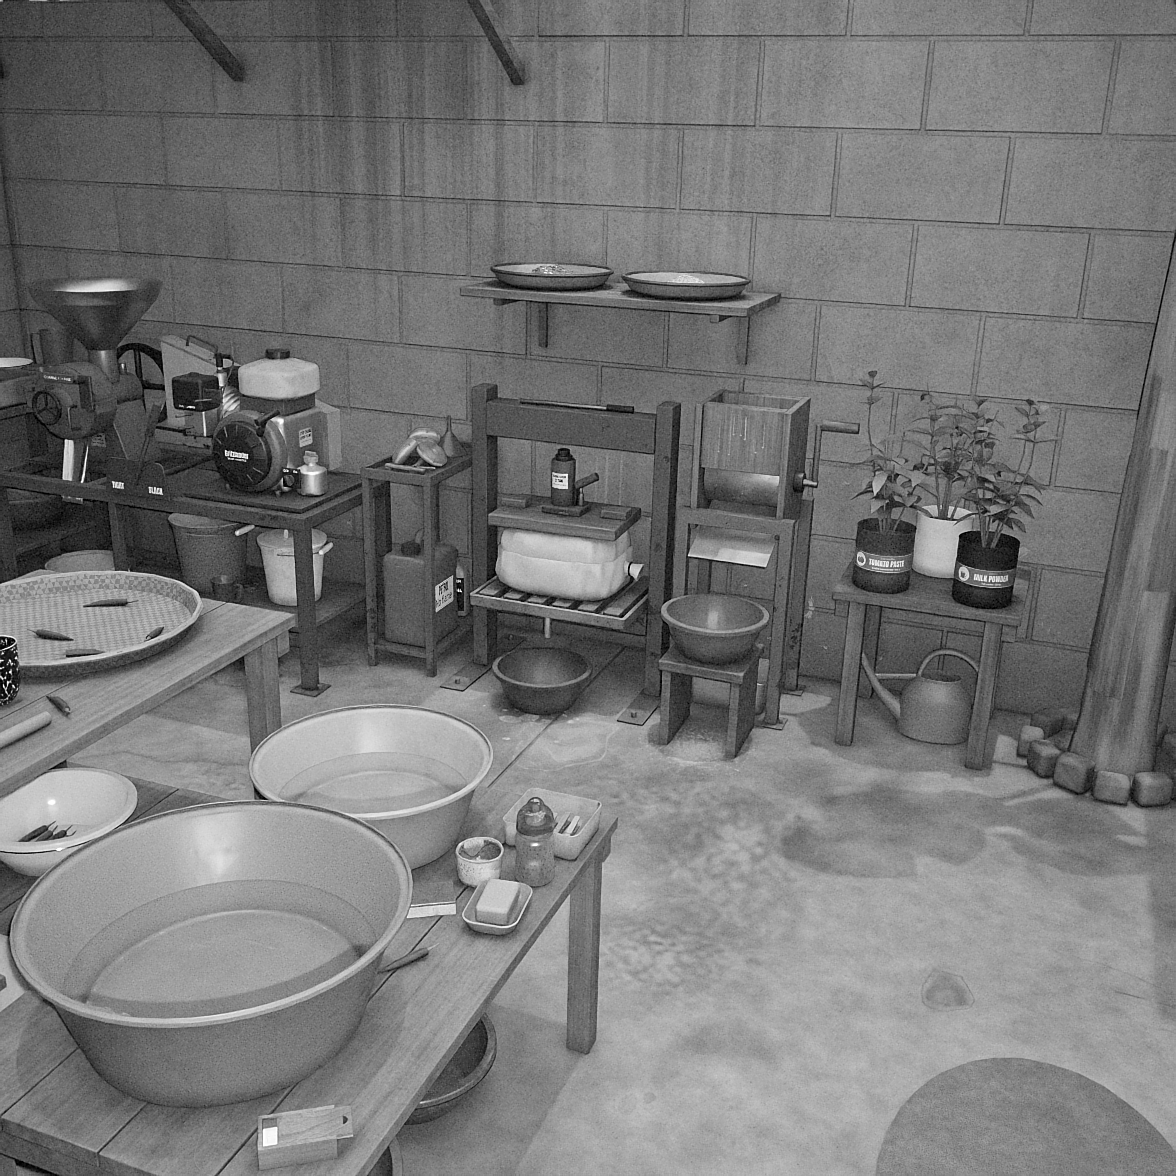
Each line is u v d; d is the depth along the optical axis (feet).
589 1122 7.118
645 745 11.572
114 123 14.145
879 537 11.026
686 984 8.306
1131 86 10.452
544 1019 7.939
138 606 7.824
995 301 11.344
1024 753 11.494
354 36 12.802
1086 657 12.024
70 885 5.642
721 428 11.409
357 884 5.991
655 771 11.100
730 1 11.387
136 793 7.884
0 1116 5.041
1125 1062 7.705
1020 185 10.981
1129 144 10.584
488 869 6.571
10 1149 5.123
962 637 12.399
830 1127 7.130
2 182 14.936
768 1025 7.941
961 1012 8.110
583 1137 7.010
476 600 12.345
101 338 13.024
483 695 12.513
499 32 11.605
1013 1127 7.158
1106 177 10.719
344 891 6.048
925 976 8.453
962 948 8.760
